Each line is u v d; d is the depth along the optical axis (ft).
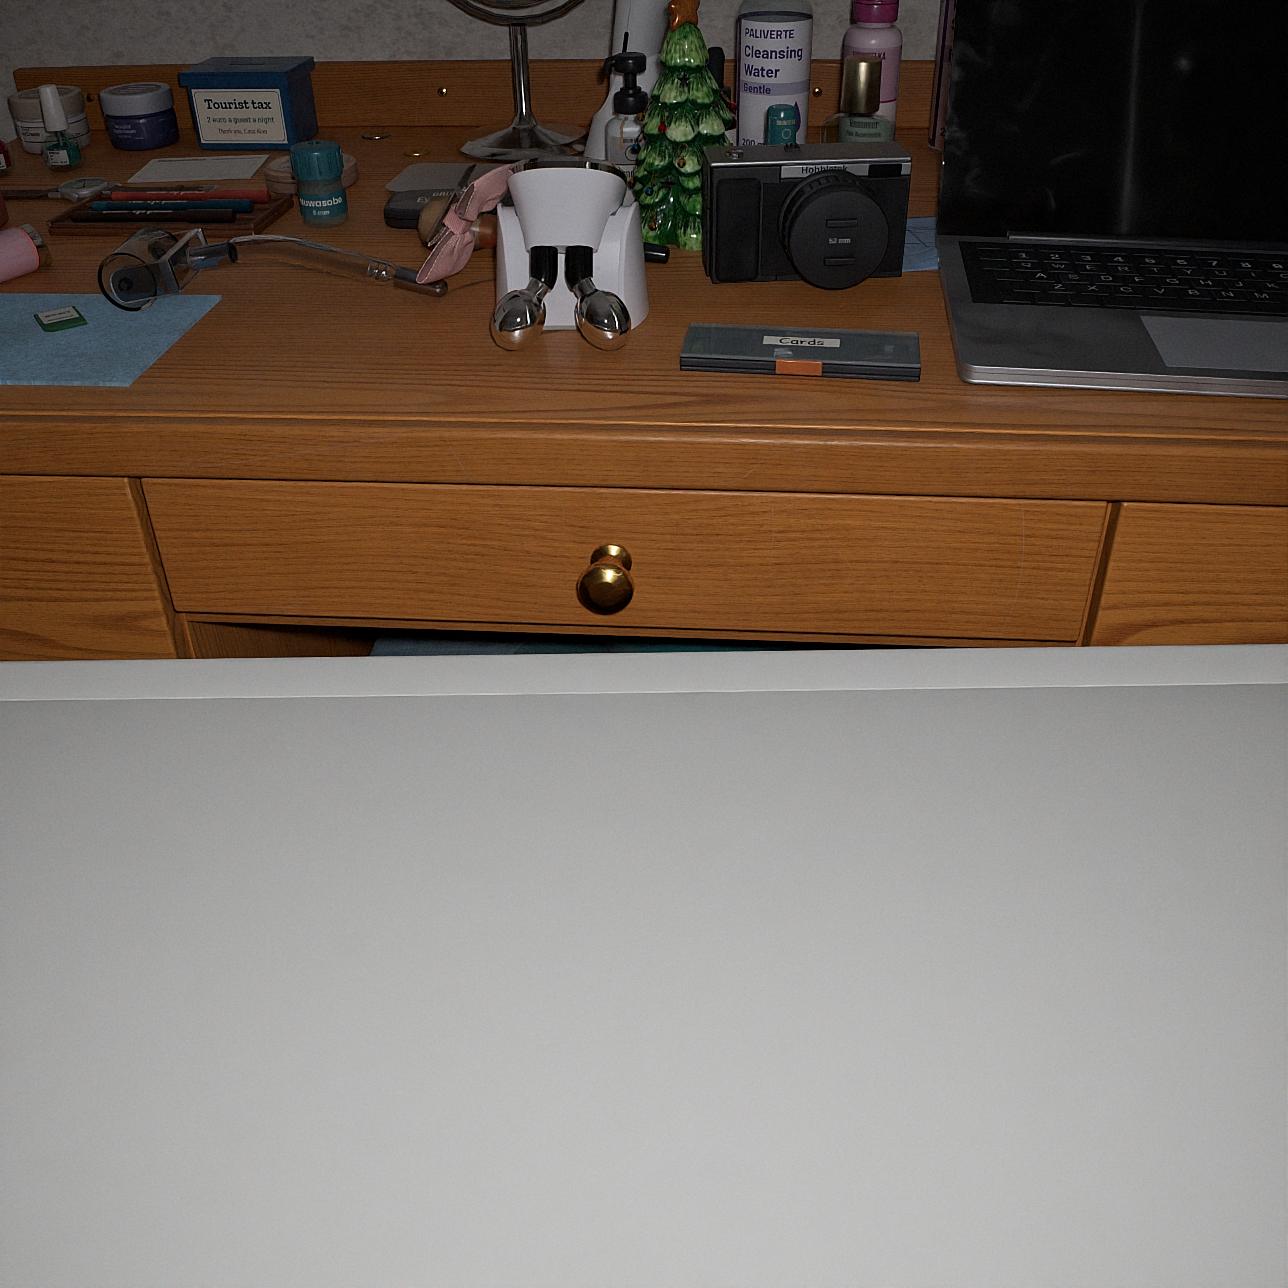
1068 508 2.024
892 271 2.536
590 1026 1.001
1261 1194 0.868
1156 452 1.915
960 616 2.158
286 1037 0.995
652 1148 0.910
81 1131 0.926
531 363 2.210
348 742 1.297
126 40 3.673
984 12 2.497
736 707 1.335
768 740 1.289
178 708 1.348
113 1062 0.976
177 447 2.049
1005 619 2.154
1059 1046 0.976
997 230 2.633
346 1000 1.025
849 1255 0.841
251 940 1.079
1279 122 2.490
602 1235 0.856
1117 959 1.046
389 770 1.260
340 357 2.249
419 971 1.049
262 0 3.583
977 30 2.509
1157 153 2.541
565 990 1.031
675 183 2.839
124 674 1.401
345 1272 0.836
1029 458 1.937
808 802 1.212
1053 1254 0.838
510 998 1.025
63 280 2.635
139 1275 0.834
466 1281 0.830
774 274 2.525
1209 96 2.492
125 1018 1.011
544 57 3.615
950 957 1.052
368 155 3.440
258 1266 0.840
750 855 1.155
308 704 1.351
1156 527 2.030
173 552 2.215
